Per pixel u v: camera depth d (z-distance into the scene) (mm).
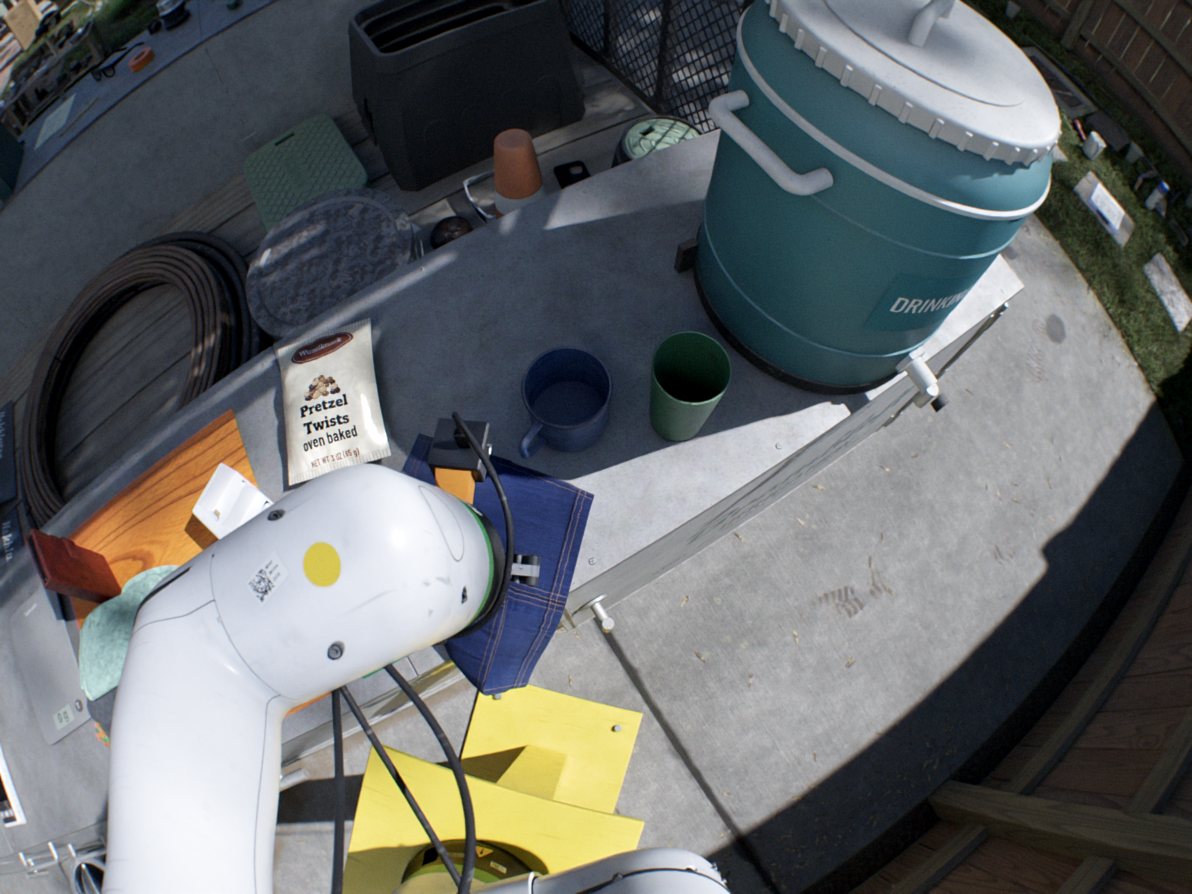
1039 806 924
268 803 237
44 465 1138
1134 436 1735
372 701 651
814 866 1357
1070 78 2534
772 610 1597
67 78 2575
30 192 997
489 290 768
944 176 365
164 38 1099
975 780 1402
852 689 1521
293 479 678
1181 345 1882
